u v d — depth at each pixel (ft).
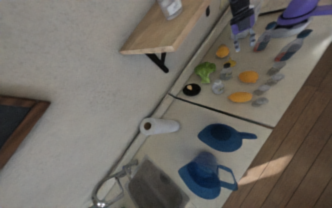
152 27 0.870
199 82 2.174
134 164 2.103
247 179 3.088
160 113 2.225
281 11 1.849
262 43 1.584
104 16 0.889
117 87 1.314
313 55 1.388
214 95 1.889
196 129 1.815
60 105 0.975
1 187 0.958
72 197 1.715
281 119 3.218
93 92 1.133
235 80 1.798
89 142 1.419
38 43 0.711
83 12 0.790
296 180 2.631
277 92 1.431
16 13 0.603
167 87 2.152
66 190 1.546
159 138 2.142
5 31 0.606
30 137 0.931
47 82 0.836
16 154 0.919
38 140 0.985
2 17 0.580
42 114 0.862
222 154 1.478
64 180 1.430
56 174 1.297
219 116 1.702
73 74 0.931
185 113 2.055
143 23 1.033
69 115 1.073
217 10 2.085
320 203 2.343
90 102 1.162
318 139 2.705
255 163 3.133
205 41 2.147
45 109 0.859
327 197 2.328
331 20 1.435
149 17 1.010
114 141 1.784
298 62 1.442
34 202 1.269
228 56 2.059
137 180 2.308
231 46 2.114
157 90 1.954
